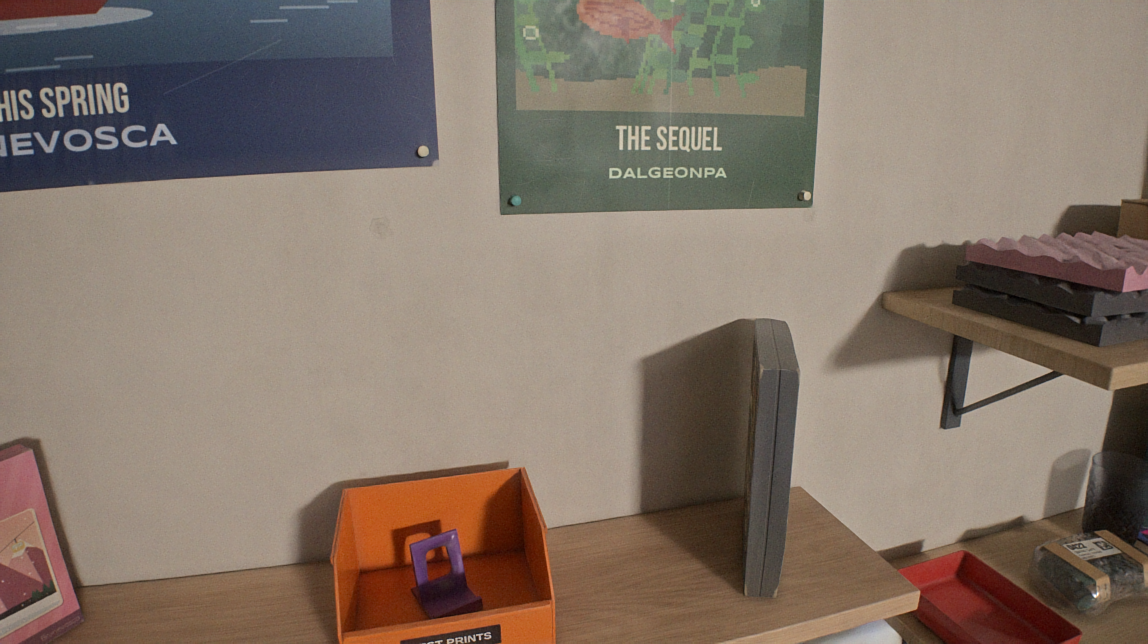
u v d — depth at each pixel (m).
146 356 0.485
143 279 0.472
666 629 0.481
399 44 0.480
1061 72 0.658
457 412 0.566
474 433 0.575
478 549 0.568
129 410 0.491
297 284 0.504
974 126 0.642
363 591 0.519
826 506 0.709
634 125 0.544
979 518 0.789
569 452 0.605
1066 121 0.675
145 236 0.465
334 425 0.540
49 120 0.425
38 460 0.479
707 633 0.476
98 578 0.514
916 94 0.614
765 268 0.614
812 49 0.571
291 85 0.466
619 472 0.625
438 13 0.484
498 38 0.498
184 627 0.471
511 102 0.513
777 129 0.580
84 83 0.426
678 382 0.618
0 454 0.420
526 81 0.512
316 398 0.530
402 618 0.489
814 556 0.565
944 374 0.710
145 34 0.430
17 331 0.453
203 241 0.478
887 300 0.650
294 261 0.500
